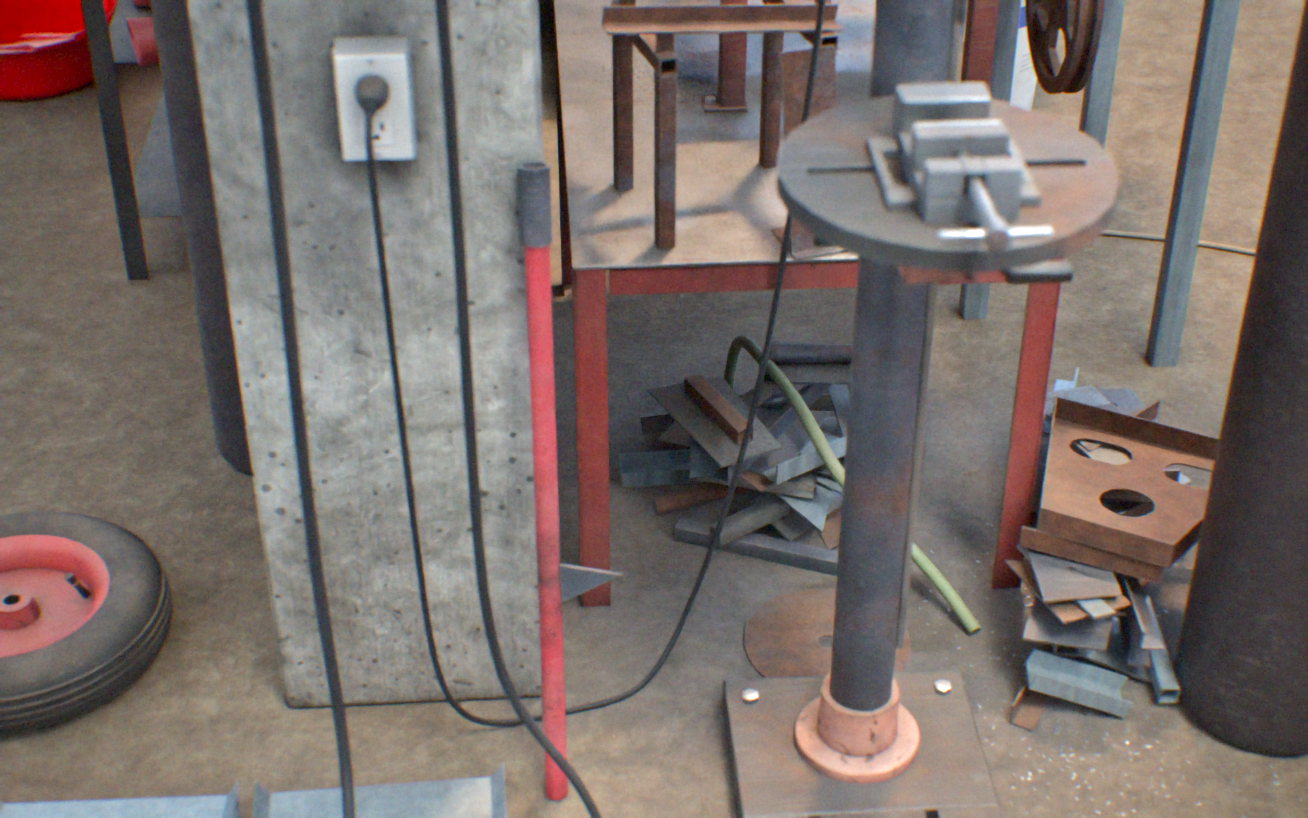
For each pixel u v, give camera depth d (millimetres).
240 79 2019
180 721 2484
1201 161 2976
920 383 2103
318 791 2333
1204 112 2930
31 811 2295
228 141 2056
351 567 2379
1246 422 2246
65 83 3960
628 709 2508
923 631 2637
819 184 1722
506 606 2431
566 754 2358
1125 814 2363
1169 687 2496
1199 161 2976
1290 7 4411
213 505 2858
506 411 2271
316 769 2416
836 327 3274
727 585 2715
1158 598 2698
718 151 2634
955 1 1862
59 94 3973
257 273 2146
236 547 2777
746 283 2415
